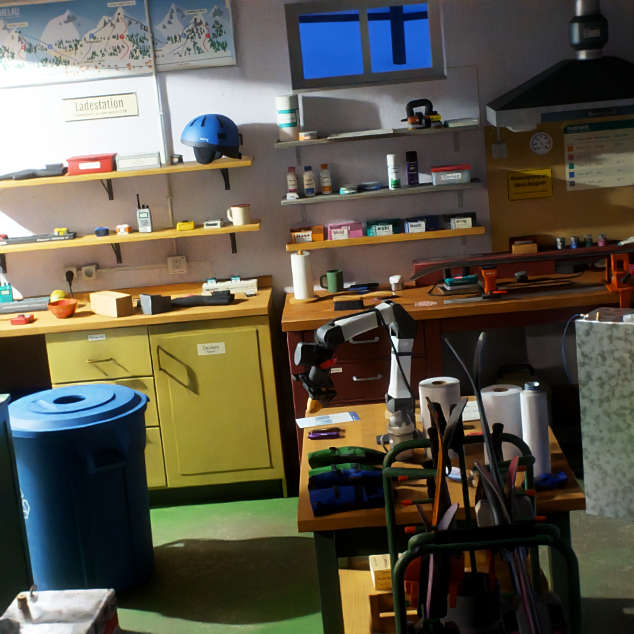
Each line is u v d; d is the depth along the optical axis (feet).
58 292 21.021
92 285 21.507
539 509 12.654
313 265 21.374
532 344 21.581
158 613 17.037
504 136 20.828
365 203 21.153
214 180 21.119
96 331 20.109
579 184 20.946
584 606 16.115
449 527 10.417
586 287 19.618
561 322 19.605
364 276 21.397
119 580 17.661
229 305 20.268
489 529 9.662
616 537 18.027
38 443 17.056
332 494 12.838
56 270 21.466
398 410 14.567
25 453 17.184
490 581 12.077
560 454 13.837
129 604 17.385
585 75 19.698
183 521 20.098
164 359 20.181
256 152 21.016
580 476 20.390
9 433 16.626
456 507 10.192
